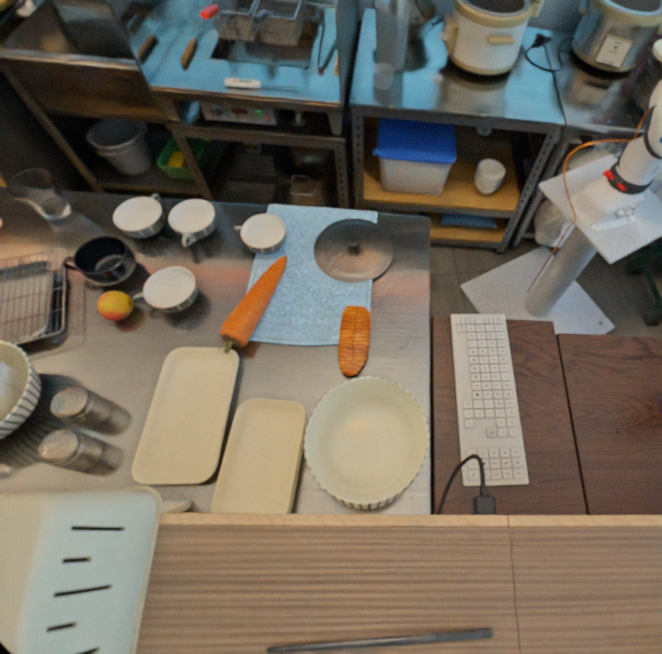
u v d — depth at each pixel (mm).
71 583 334
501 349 936
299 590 435
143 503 436
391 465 697
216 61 1402
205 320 914
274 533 459
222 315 925
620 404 917
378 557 458
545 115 1443
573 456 847
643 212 1345
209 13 1170
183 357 853
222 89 1329
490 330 959
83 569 348
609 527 499
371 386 716
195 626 411
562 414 891
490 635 427
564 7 1690
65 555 331
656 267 2172
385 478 684
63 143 1678
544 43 1706
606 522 502
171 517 456
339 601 434
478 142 2038
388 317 968
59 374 820
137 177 1906
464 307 1918
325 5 1515
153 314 908
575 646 436
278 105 1364
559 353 979
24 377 767
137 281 945
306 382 868
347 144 2158
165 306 861
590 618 450
